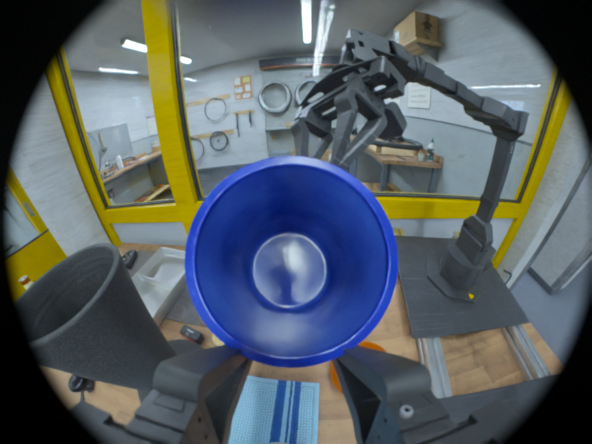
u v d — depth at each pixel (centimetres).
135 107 254.4
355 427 6.2
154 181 339.3
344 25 184.1
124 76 207.0
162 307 41.6
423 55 132.9
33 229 85.9
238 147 436.7
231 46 238.7
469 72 86.2
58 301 11.8
